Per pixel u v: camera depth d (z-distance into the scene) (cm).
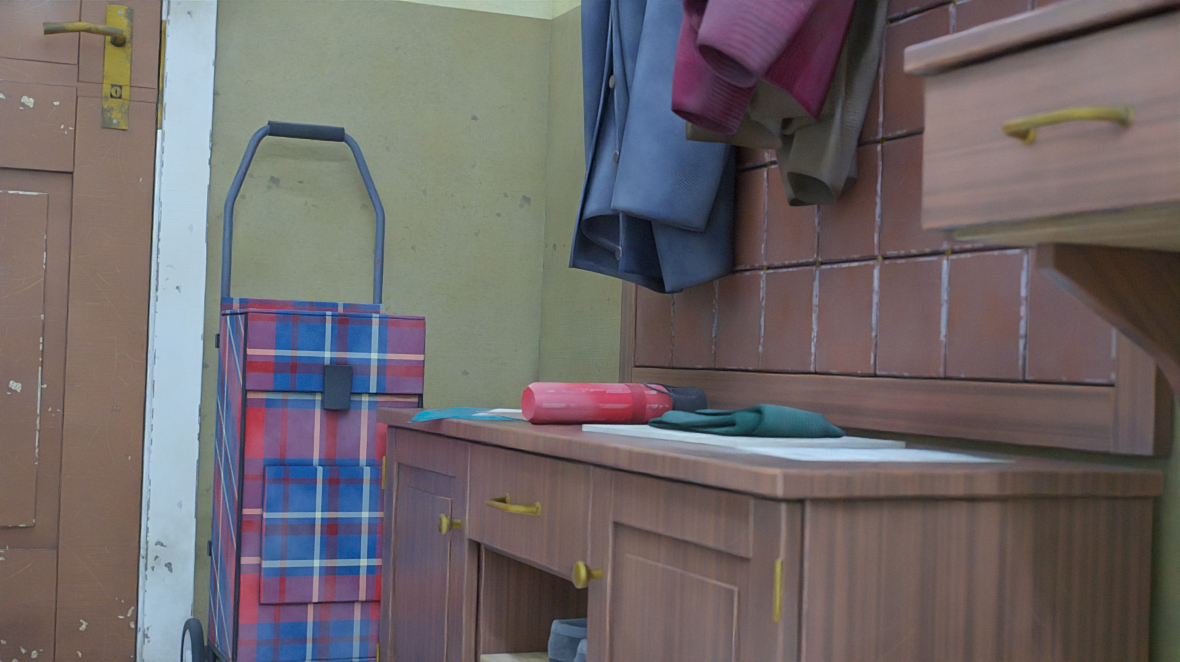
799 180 175.1
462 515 189.4
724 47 137.7
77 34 244.6
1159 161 95.3
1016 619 126.9
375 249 254.5
